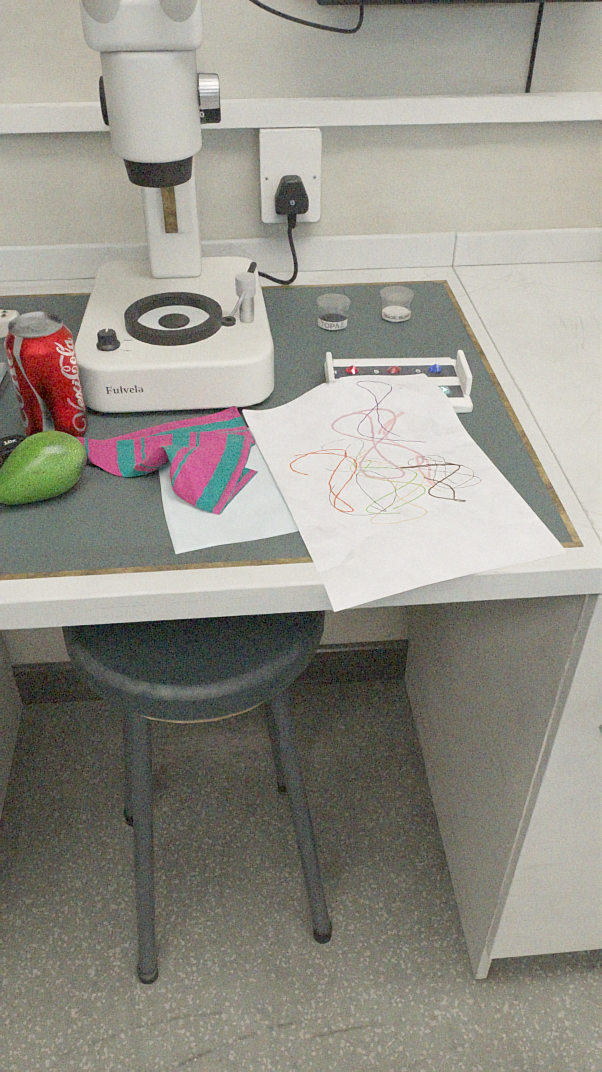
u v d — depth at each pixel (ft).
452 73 3.504
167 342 2.951
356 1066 4.002
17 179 3.613
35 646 5.345
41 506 2.613
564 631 2.830
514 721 3.419
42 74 3.377
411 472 2.745
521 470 2.760
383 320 3.556
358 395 2.995
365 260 3.913
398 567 2.404
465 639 4.110
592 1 3.142
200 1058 4.026
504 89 3.559
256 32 3.350
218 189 3.711
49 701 5.596
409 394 3.010
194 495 2.589
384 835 4.897
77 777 5.183
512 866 3.575
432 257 3.932
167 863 4.765
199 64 3.403
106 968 4.336
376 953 4.395
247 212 3.783
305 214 3.689
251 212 3.785
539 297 3.726
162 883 4.677
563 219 3.929
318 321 3.492
